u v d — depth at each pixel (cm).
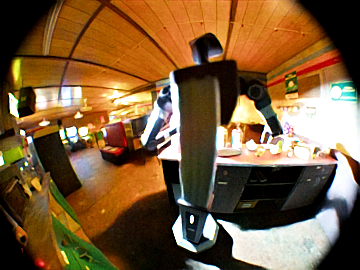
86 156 330.5
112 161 269.3
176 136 89.8
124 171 221.2
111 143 309.5
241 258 37.0
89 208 97.2
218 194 85.5
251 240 51.1
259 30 42.1
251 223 71.2
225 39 86.7
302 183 41.8
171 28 73.2
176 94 26.0
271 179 68.3
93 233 60.6
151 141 54.6
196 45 29.2
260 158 66.0
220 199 86.8
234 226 76.3
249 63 140.9
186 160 31.9
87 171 209.6
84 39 41.3
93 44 59.1
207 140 25.9
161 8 37.4
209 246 51.8
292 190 50.7
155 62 170.2
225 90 26.8
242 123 249.0
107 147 295.7
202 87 21.7
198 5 32.9
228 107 28.4
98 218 85.7
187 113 26.4
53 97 116.9
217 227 67.9
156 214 109.3
